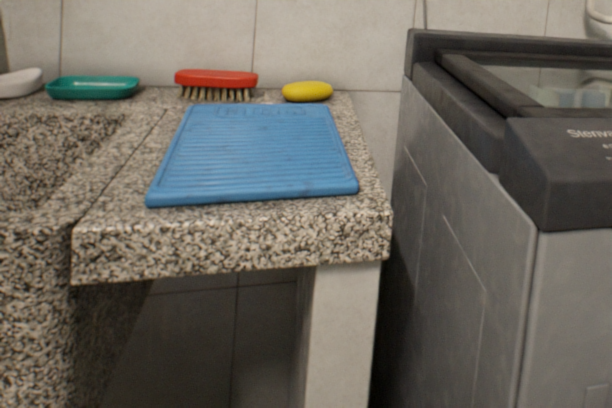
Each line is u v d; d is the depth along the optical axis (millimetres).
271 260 509
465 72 737
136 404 964
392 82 1041
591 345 459
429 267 715
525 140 468
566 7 1145
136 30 886
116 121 748
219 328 995
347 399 570
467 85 724
